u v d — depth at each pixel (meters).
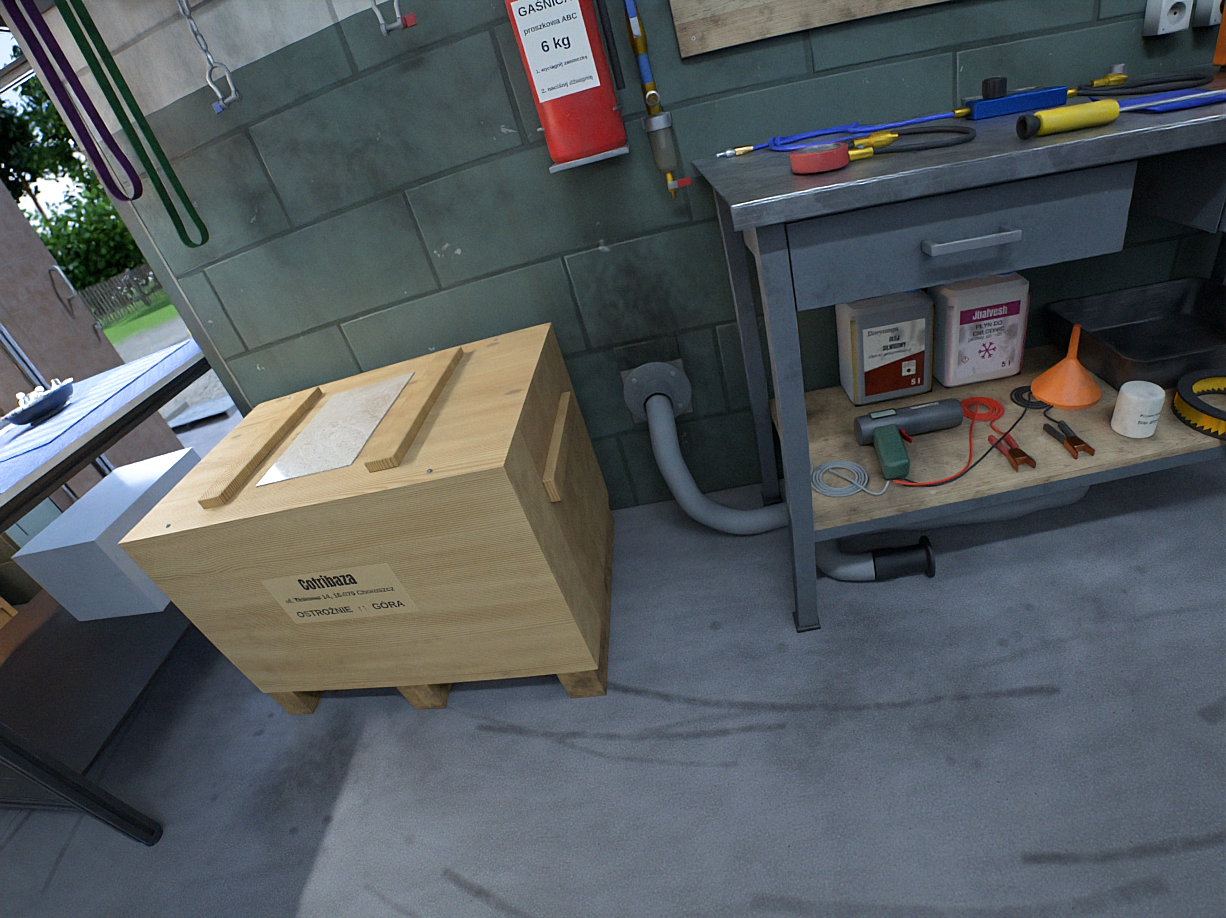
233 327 1.362
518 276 1.277
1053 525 1.162
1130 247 1.146
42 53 0.937
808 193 0.650
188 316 1.343
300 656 1.136
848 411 1.238
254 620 1.074
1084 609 0.979
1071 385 1.027
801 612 1.118
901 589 1.158
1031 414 1.055
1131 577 0.997
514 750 1.088
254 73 1.026
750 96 1.040
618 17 0.969
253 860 0.988
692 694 1.099
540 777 1.026
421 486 0.848
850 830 0.806
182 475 1.560
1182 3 0.842
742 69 1.012
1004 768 0.806
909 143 0.773
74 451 1.071
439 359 1.217
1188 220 0.706
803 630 1.142
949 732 0.883
